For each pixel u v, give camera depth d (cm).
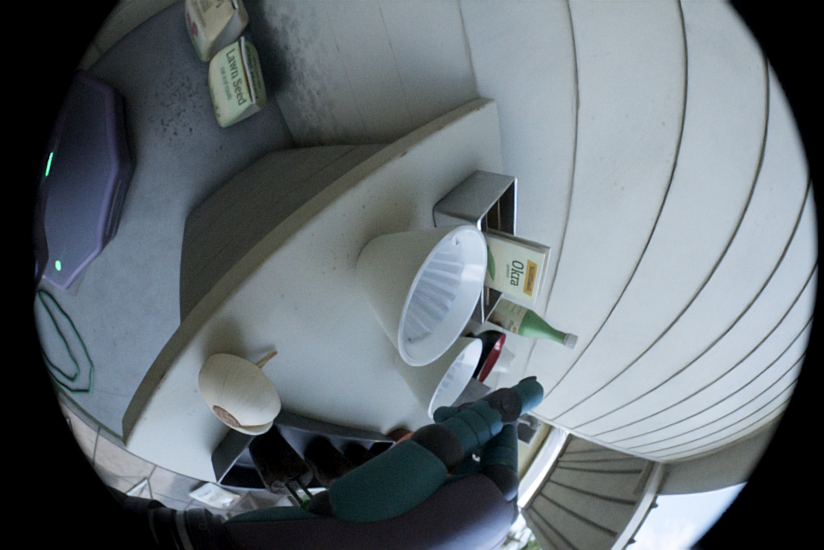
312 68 47.3
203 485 56.2
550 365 73.6
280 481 11.0
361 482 5.2
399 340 13.6
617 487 99.4
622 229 31.1
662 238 25.9
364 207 18.4
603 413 72.8
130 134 26.7
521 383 10.4
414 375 24.3
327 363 19.8
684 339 30.0
